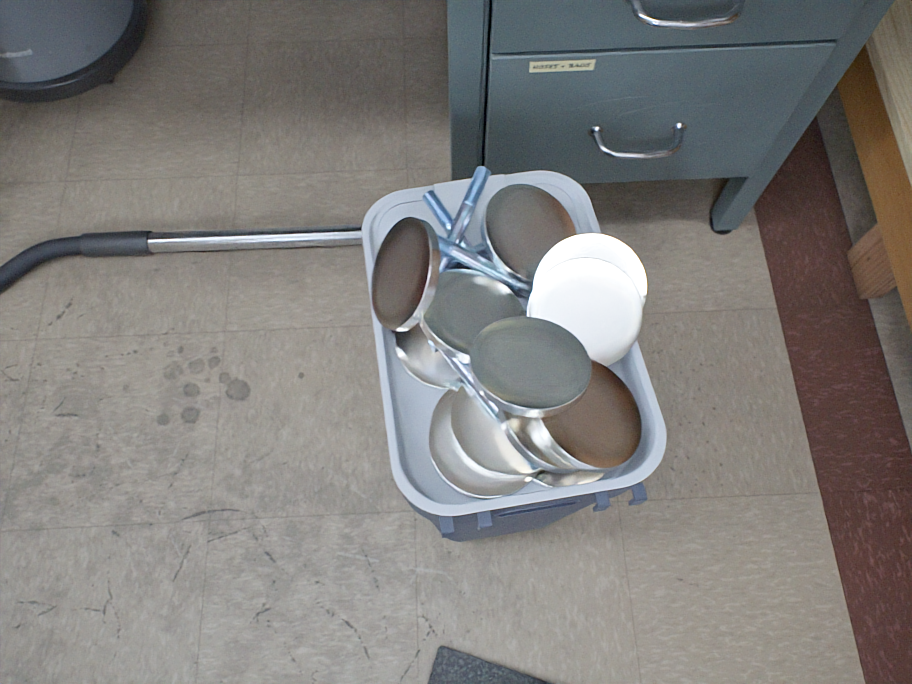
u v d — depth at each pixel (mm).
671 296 1221
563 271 644
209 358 1181
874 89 1082
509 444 602
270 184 1305
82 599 1044
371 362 1177
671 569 1057
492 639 1022
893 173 1045
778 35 817
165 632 1027
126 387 1162
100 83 1322
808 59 854
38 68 1254
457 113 940
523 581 1051
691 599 1042
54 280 1234
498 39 802
